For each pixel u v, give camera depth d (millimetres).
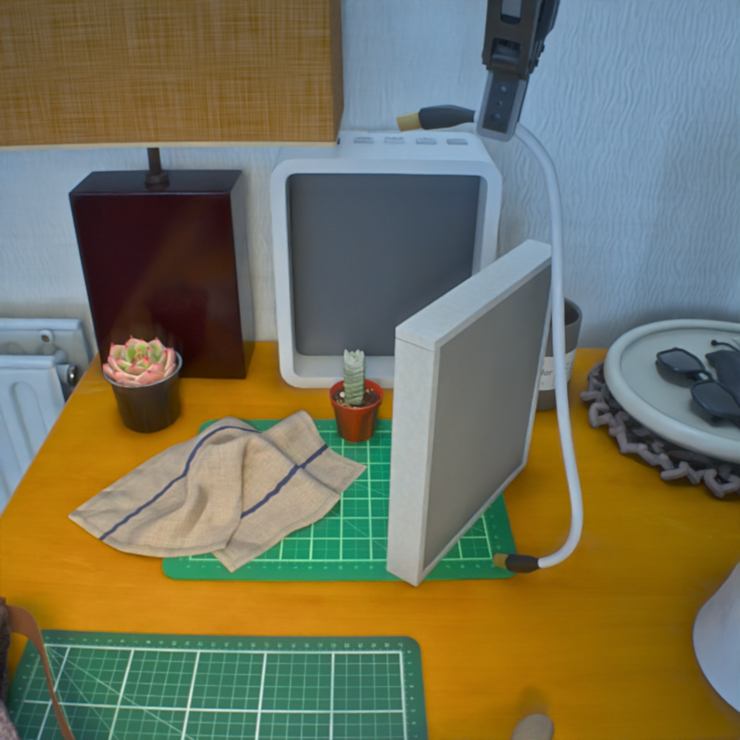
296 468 663
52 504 664
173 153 829
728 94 780
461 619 567
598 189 847
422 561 581
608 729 484
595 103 792
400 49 764
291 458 703
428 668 528
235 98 632
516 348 594
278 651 535
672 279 909
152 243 753
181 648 534
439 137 765
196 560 609
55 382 810
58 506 662
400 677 518
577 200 855
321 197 760
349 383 716
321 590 589
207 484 644
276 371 862
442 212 773
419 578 589
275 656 531
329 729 482
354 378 710
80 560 607
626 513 669
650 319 941
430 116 431
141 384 720
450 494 585
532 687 514
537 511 671
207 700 498
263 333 959
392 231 783
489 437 613
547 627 560
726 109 789
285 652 535
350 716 491
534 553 627
